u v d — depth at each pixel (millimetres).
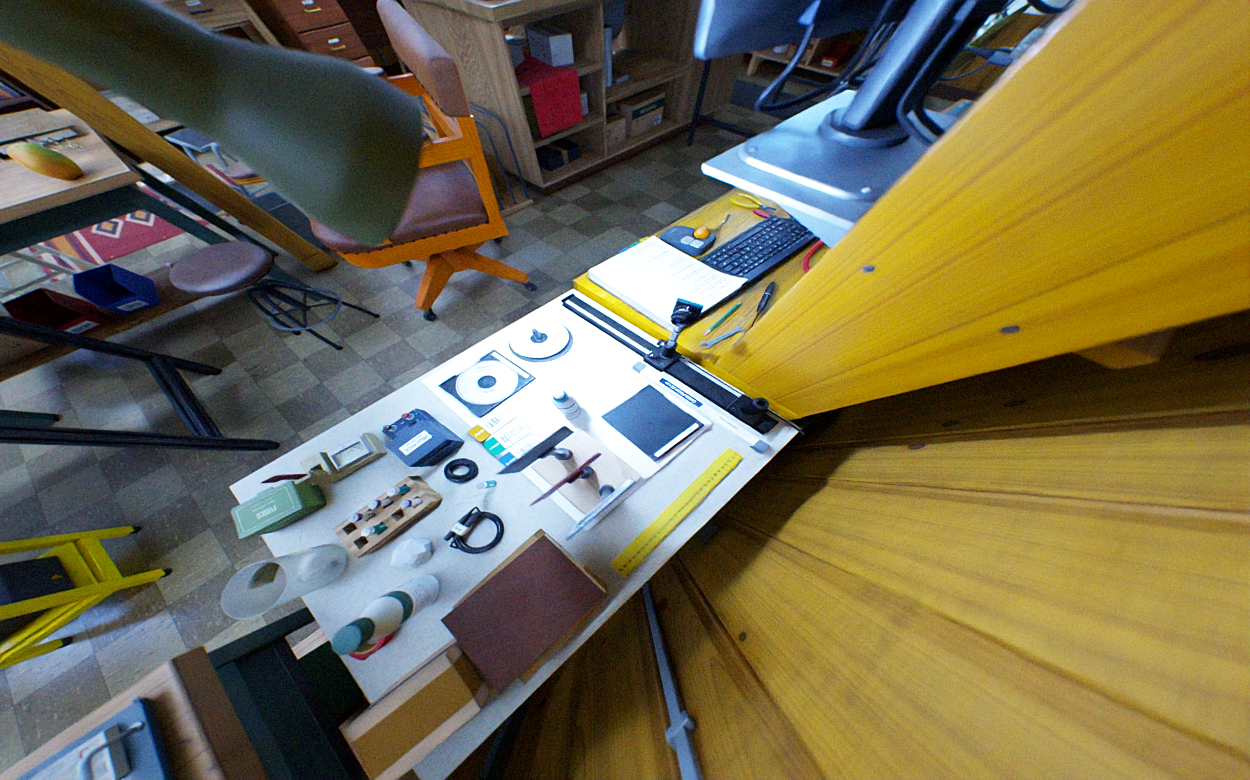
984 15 219
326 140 156
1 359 1189
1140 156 136
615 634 648
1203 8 107
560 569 382
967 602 262
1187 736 152
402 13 810
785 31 236
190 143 1449
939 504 367
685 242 669
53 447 1249
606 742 408
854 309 287
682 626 511
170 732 293
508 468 288
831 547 429
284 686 383
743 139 2285
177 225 1082
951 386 571
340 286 1643
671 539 440
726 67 2017
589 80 1635
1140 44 118
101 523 1116
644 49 1942
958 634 250
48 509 1140
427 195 1038
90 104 935
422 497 445
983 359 249
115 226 1886
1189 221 141
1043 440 344
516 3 1126
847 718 251
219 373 1398
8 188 874
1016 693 201
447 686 325
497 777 434
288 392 1354
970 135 161
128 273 1329
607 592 412
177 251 1783
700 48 233
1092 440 307
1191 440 251
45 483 1184
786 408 519
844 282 271
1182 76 117
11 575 850
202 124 147
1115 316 181
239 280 1026
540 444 295
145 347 1473
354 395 1344
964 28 231
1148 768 151
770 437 507
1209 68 113
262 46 144
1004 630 231
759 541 573
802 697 288
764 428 498
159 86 132
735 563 563
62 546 955
